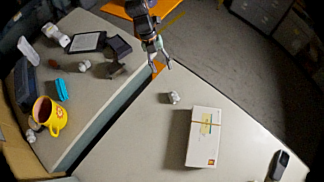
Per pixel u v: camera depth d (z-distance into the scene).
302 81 1.798
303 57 1.775
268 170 0.485
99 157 0.488
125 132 0.536
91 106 0.454
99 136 0.579
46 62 0.511
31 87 0.443
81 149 0.489
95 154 0.491
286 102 1.596
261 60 1.845
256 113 1.504
